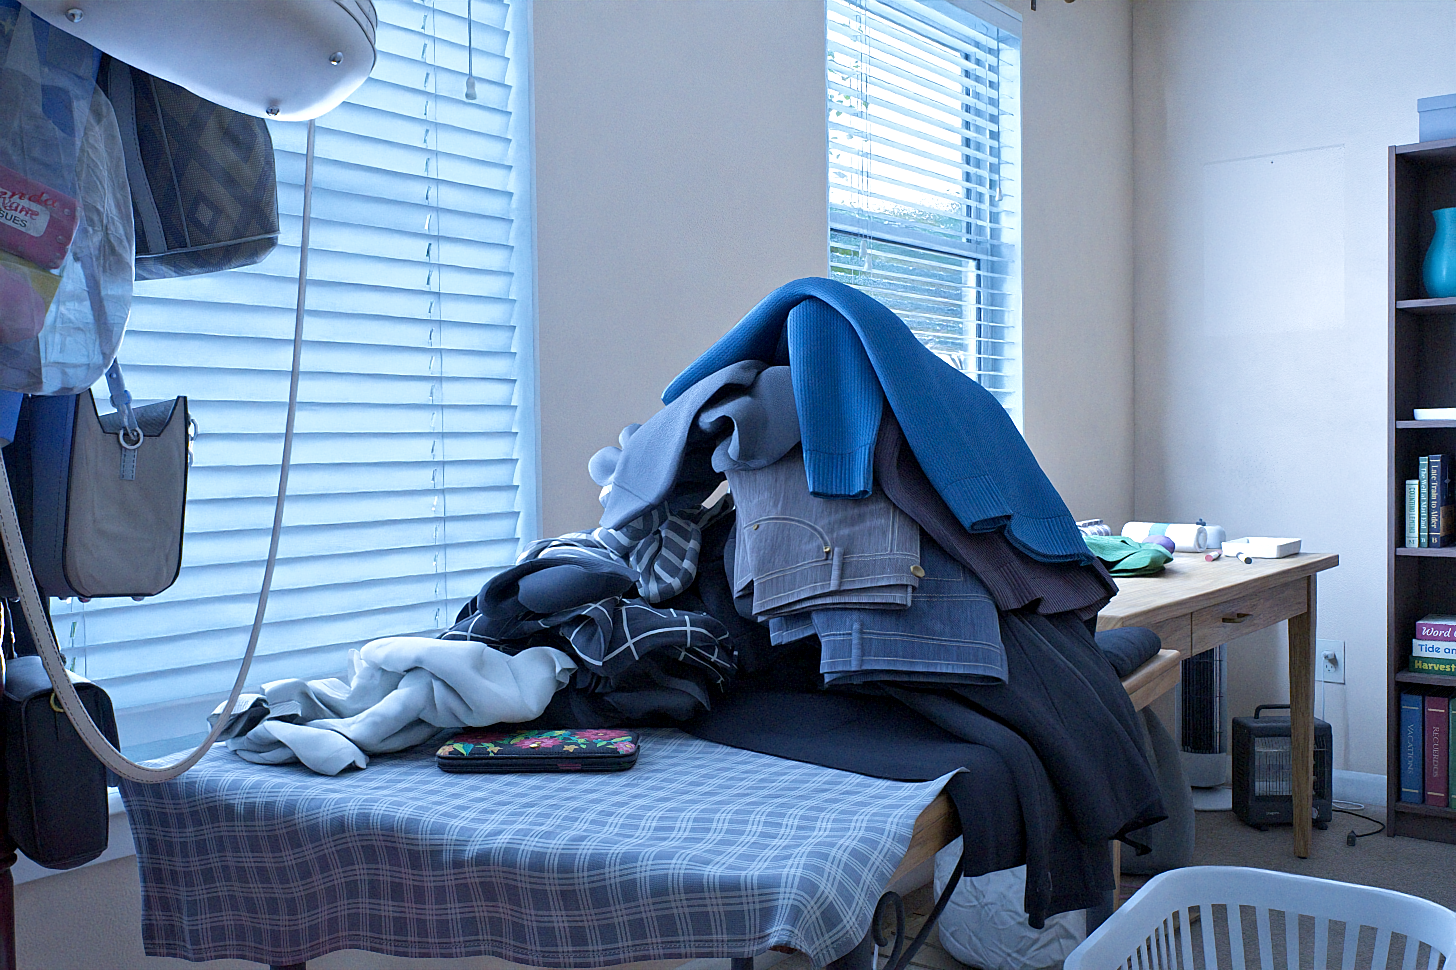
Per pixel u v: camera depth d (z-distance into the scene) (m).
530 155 2.167
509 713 1.345
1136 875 3.208
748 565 1.548
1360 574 3.802
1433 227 3.632
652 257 2.399
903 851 1.058
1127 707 1.538
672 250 2.442
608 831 1.094
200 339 1.749
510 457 2.196
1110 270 4.039
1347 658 3.832
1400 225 3.472
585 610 1.419
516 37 2.171
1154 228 4.137
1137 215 4.169
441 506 2.079
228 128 1.149
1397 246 3.447
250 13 0.925
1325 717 3.875
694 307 2.493
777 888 0.950
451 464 2.081
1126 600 2.432
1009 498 1.622
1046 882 1.275
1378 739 3.788
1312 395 3.866
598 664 1.397
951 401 1.623
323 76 1.024
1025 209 3.581
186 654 1.748
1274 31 3.897
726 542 1.619
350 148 1.937
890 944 2.773
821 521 1.498
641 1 2.369
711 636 1.479
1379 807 3.761
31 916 1.554
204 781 1.278
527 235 2.171
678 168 2.453
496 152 2.159
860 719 1.461
